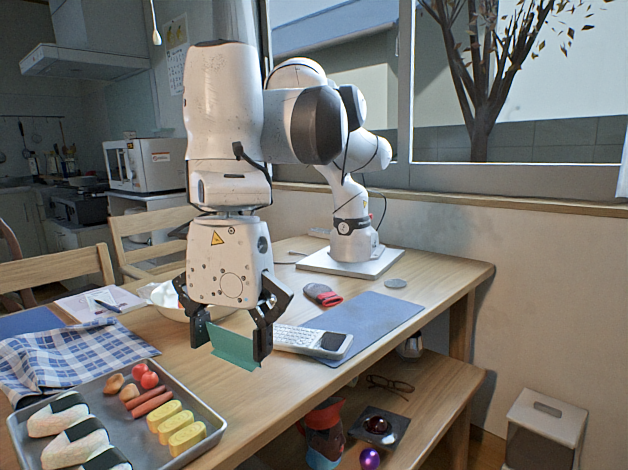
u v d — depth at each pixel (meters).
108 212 2.485
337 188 1.170
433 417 0.933
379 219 1.498
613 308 1.023
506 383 1.273
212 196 0.350
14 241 1.285
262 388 0.625
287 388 0.623
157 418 0.532
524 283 1.168
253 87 0.403
